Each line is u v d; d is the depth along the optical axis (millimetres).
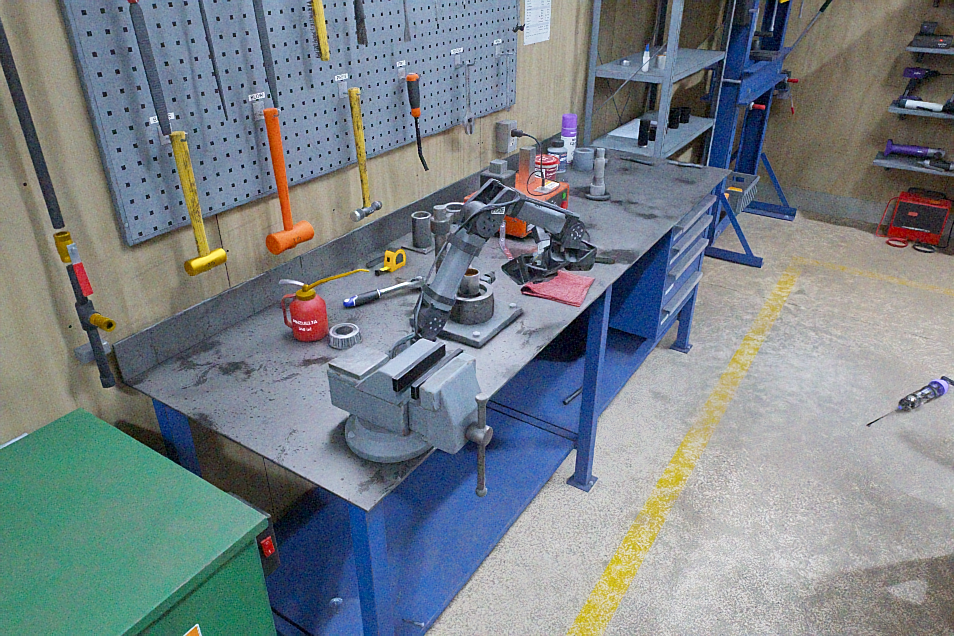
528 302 1935
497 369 1641
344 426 1452
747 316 3699
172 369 1638
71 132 1377
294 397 1541
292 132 1832
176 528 1197
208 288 1762
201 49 1545
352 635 1815
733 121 3964
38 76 1299
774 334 3535
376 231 2223
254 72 1680
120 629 1025
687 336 3364
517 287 2015
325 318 1753
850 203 4913
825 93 4716
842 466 2668
